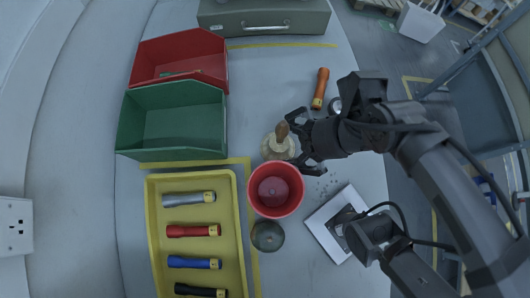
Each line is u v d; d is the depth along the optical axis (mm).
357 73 239
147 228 389
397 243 224
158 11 633
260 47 564
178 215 434
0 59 128
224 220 434
